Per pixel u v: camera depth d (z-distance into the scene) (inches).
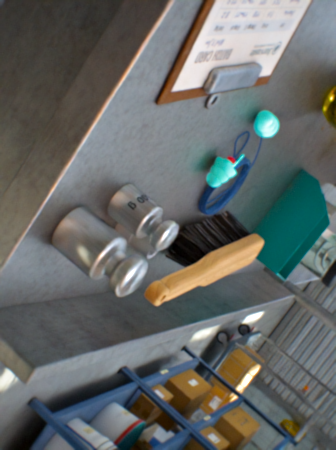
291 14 33.48
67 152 27.17
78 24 28.39
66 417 155.96
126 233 33.49
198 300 45.29
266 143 42.59
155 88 28.59
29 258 29.32
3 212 28.15
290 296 59.64
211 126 35.01
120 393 176.60
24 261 29.15
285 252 51.04
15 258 28.45
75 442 148.11
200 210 40.61
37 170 27.62
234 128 37.39
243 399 215.62
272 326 322.06
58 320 32.02
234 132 37.73
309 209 51.10
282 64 37.00
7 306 30.43
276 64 35.93
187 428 179.93
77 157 27.31
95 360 32.14
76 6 28.42
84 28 28.29
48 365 28.38
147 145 31.10
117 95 26.76
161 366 217.48
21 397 147.47
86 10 28.27
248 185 44.85
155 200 35.37
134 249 37.19
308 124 46.48
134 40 26.22
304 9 34.26
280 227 51.40
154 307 39.98
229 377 245.09
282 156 46.47
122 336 34.44
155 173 33.46
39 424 166.02
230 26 29.65
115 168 30.17
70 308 33.74
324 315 61.30
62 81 28.62
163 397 195.34
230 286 51.96
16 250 28.13
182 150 34.16
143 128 29.88
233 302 49.15
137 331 35.93
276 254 51.17
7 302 30.21
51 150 27.41
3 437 153.68
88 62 26.88
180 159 34.63
